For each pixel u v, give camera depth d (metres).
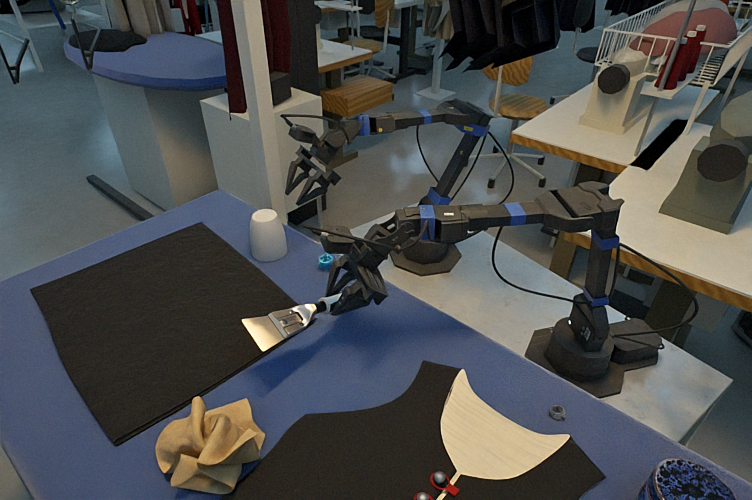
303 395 0.806
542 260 2.597
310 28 2.355
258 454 0.700
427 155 3.657
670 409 0.988
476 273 1.340
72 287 1.008
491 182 3.216
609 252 0.875
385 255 0.822
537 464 0.707
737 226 1.459
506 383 0.830
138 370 0.832
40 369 0.848
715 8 2.073
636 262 1.356
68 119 4.161
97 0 6.663
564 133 2.034
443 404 0.789
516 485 0.682
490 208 0.823
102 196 3.108
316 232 0.749
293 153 2.182
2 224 2.833
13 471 1.628
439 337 0.916
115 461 0.711
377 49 4.327
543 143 1.975
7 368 0.849
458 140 3.891
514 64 2.798
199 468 0.664
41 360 0.864
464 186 3.264
